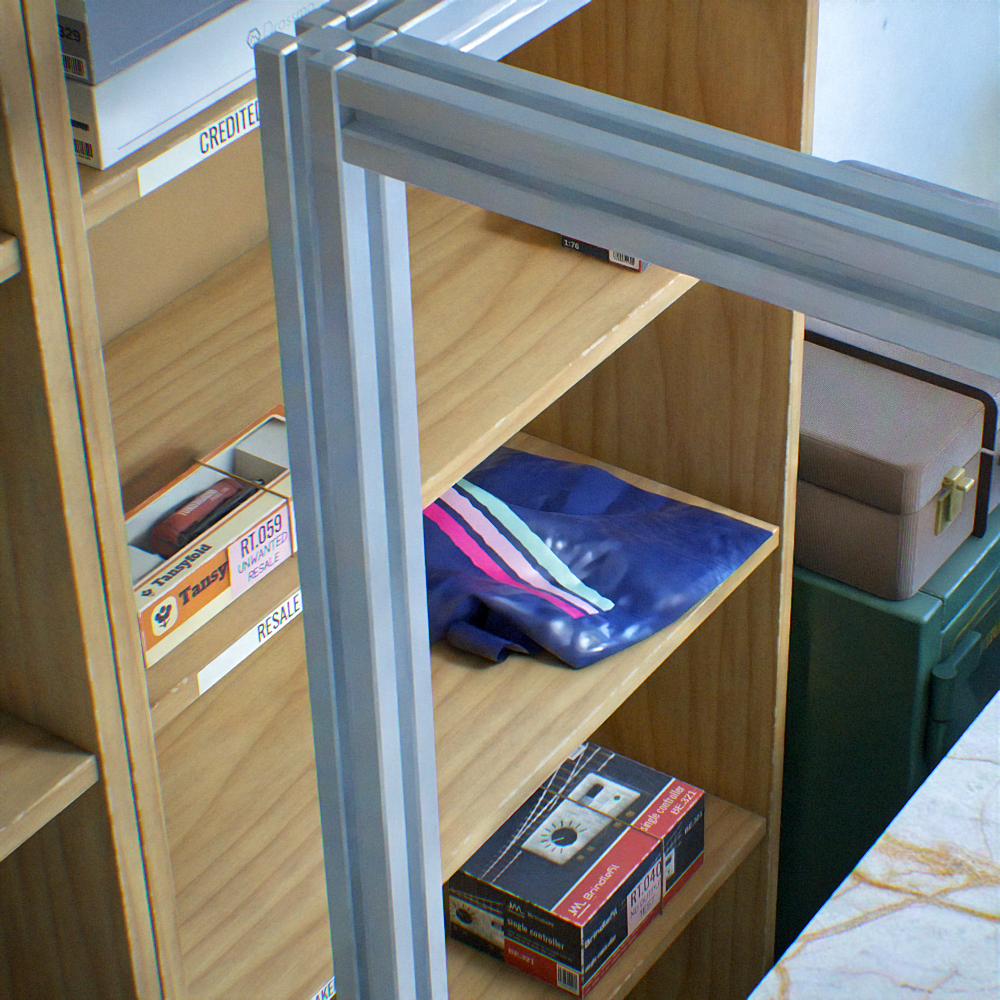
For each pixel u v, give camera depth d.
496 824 1.925
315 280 1.036
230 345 1.818
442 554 2.098
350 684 1.153
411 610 1.134
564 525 2.129
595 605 2.092
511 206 0.944
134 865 1.522
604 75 2.078
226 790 1.934
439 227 1.959
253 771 1.951
